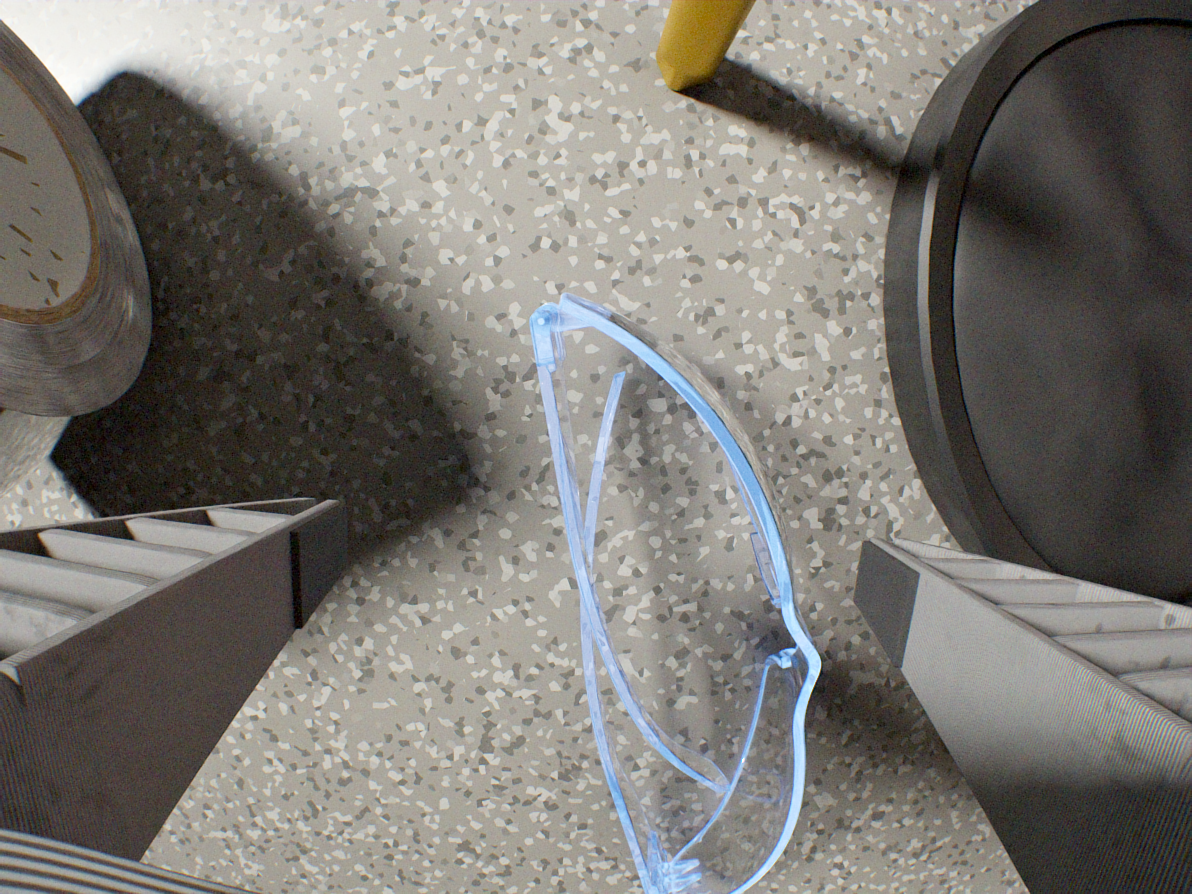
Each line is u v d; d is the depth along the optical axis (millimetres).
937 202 155
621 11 168
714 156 174
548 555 186
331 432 180
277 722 189
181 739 56
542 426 181
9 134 140
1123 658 57
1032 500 172
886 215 177
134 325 149
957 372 169
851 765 197
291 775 192
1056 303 166
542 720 192
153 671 52
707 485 185
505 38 168
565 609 188
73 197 147
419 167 172
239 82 166
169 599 55
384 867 197
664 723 193
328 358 177
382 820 195
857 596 100
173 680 55
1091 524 174
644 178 174
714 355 180
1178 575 178
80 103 164
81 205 146
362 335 177
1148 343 168
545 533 185
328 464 181
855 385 183
